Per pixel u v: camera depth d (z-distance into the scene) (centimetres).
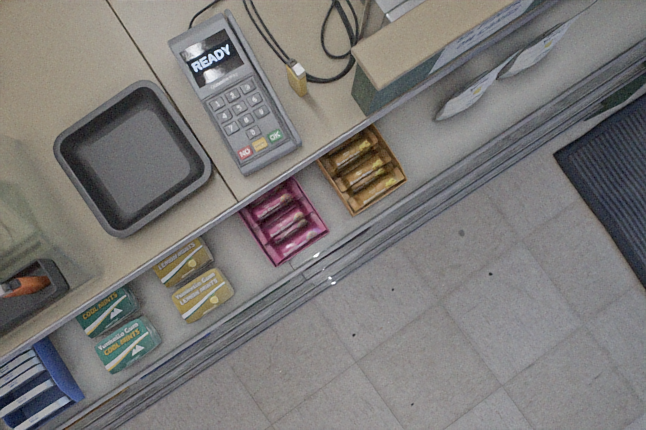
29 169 64.7
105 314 81.3
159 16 66.0
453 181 103.9
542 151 158.0
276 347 153.9
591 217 156.6
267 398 152.9
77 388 83.8
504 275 155.4
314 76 65.3
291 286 102.5
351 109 65.2
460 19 52.2
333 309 154.7
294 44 65.8
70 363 84.7
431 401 152.9
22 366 78.5
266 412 152.6
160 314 85.3
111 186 64.2
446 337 154.2
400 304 154.8
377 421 152.5
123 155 64.5
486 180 145.3
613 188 156.7
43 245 64.0
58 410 84.0
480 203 156.9
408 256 155.8
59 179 64.6
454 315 154.6
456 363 153.7
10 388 78.2
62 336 85.0
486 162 104.0
